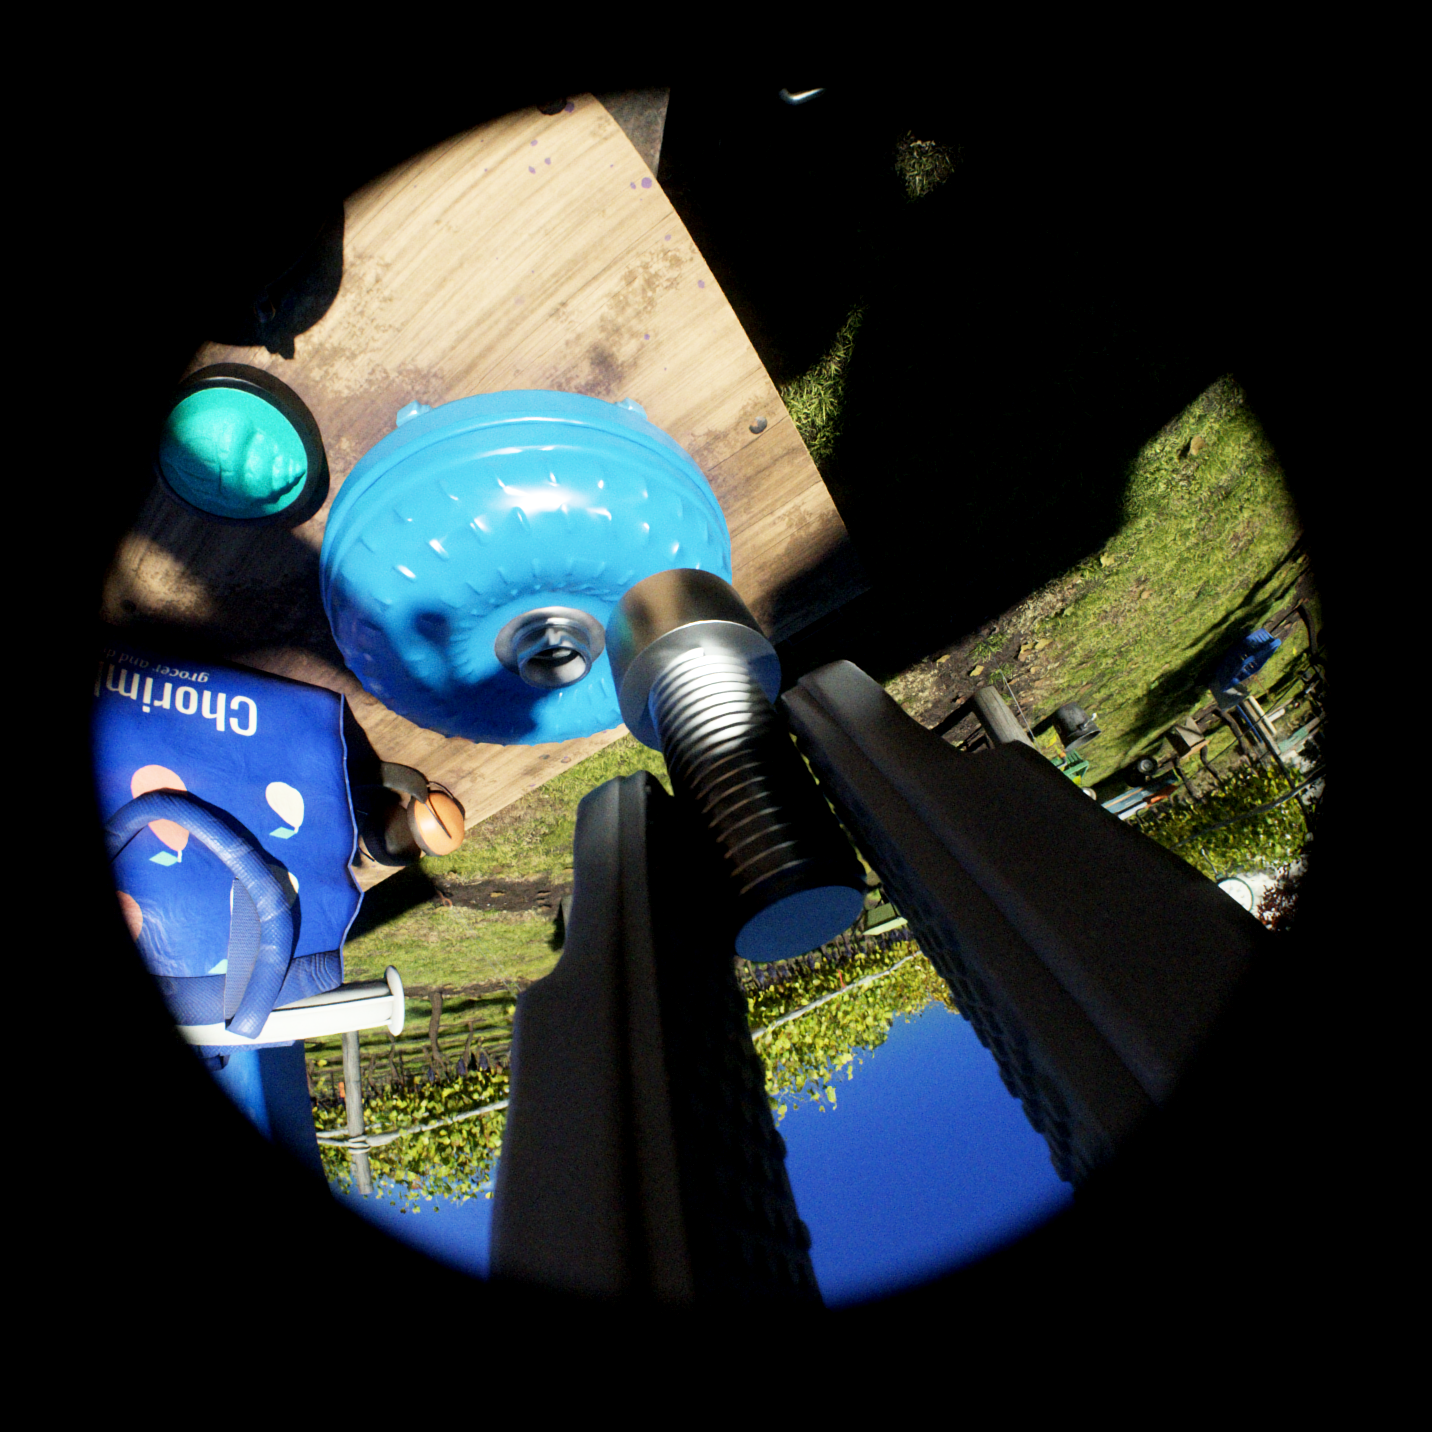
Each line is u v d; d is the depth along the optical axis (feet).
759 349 3.030
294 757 1.436
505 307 0.957
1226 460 5.106
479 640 1.211
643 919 0.166
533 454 0.942
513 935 12.586
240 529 1.125
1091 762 17.388
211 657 1.371
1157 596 7.695
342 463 1.097
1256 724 15.585
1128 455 4.703
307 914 1.272
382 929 9.640
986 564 5.583
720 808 0.221
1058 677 9.173
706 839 0.218
